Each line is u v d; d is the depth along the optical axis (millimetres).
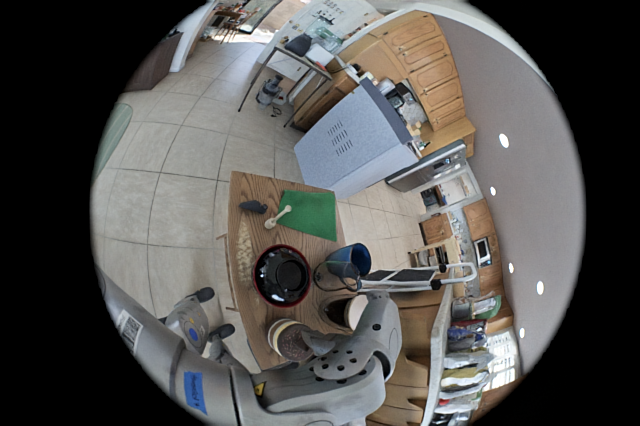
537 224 644
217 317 548
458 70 908
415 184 3161
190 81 625
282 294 213
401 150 884
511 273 1579
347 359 72
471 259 3163
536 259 652
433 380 244
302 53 722
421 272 1052
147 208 396
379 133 863
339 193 1439
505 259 1982
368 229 1931
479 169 2508
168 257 457
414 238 3273
